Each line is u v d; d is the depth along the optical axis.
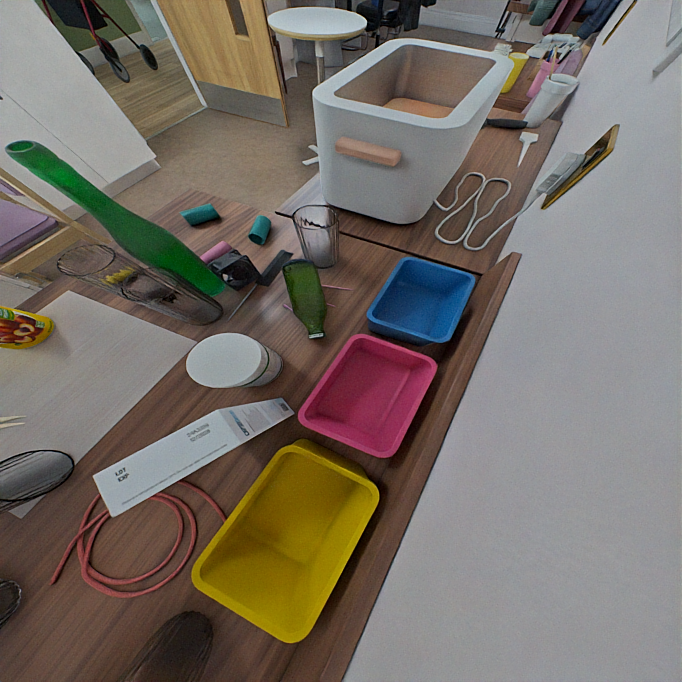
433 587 0.127
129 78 2.289
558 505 0.096
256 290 0.343
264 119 2.025
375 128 0.266
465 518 0.135
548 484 0.105
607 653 0.064
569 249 0.205
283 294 0.341
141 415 0.268
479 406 0.188
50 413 0.266
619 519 0.078
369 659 0.138
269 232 0.391
